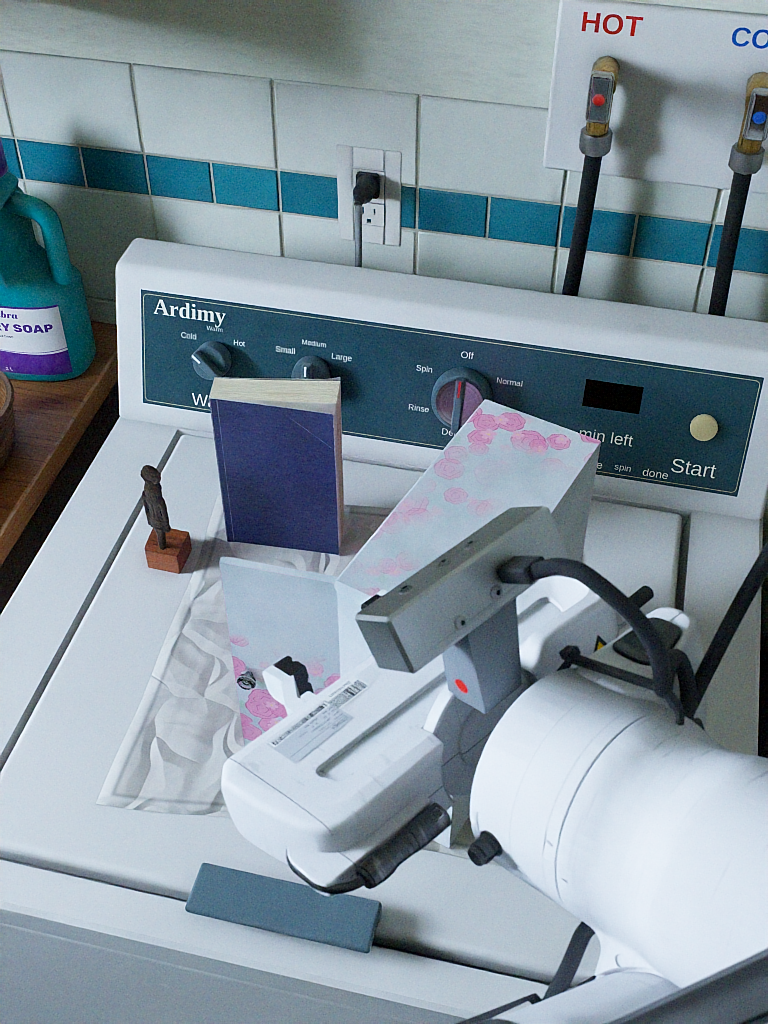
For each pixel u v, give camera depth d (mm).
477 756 530
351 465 1250
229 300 1226
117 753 1000
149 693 1044
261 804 498
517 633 497
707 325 1163
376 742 518
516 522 490
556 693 478
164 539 1125
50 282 1349
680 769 436
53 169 1364
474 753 528
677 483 1204
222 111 1264
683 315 1175
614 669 477
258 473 1101
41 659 1078
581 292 1313
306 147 1270
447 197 1272
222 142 1289
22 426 1364
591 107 1092
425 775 501
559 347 1171
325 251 1355
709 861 404
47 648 1087
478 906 905
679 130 1155
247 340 1240
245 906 888
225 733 1014
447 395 1193
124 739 1010
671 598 1122
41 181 1381
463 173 1248
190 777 984
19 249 1341
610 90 1078
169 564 1137
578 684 483
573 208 1247
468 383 1182
